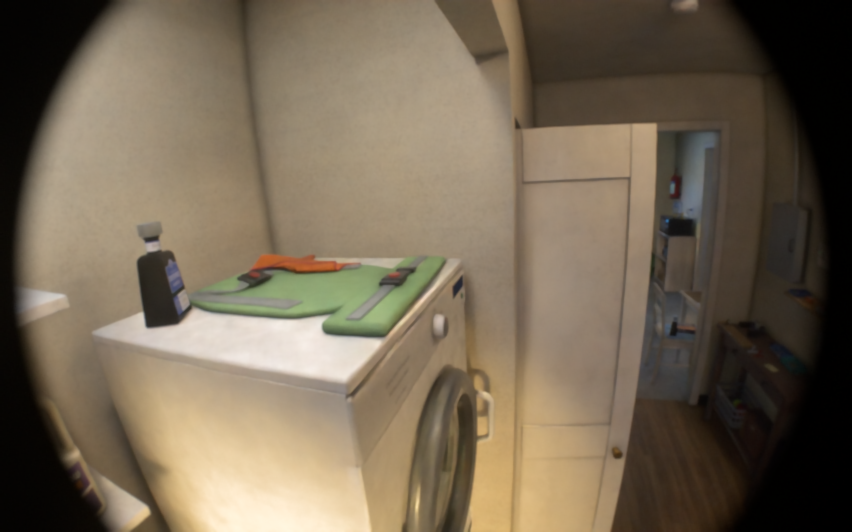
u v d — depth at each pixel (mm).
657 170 5895
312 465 448
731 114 2140
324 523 475
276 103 1060
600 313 1080
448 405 657
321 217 1107
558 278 1070
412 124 943
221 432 499
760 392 2147
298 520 495
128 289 744
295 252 1174
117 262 719
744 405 2167
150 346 511
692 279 5125
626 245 1021
